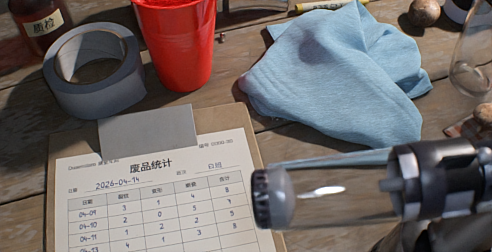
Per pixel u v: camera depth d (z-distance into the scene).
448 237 0.245
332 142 0.426
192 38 0.384
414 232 0.271
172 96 0.455
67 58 0.450
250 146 0.416
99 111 0.423
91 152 0.405
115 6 0.546
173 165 0.399
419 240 0.268
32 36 0.445
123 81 0.410
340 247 0.360
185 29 0.369
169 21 0.356
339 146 0.423
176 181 0.389
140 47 0.499
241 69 0.482
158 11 0.346
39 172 0.392
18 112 0.436
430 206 0.162
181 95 0.456
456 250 0.238
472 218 0.218
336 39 0.474
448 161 0.162
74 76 0.469
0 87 0.457
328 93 0.433
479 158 0.161
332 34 0.471
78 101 0.405
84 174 0.389
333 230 0.369
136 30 0.517
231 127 0.428
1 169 0.392
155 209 0.371
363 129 0.412
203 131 0.424
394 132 0.411
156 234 0.357
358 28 0.478
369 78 0.431
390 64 0.482
